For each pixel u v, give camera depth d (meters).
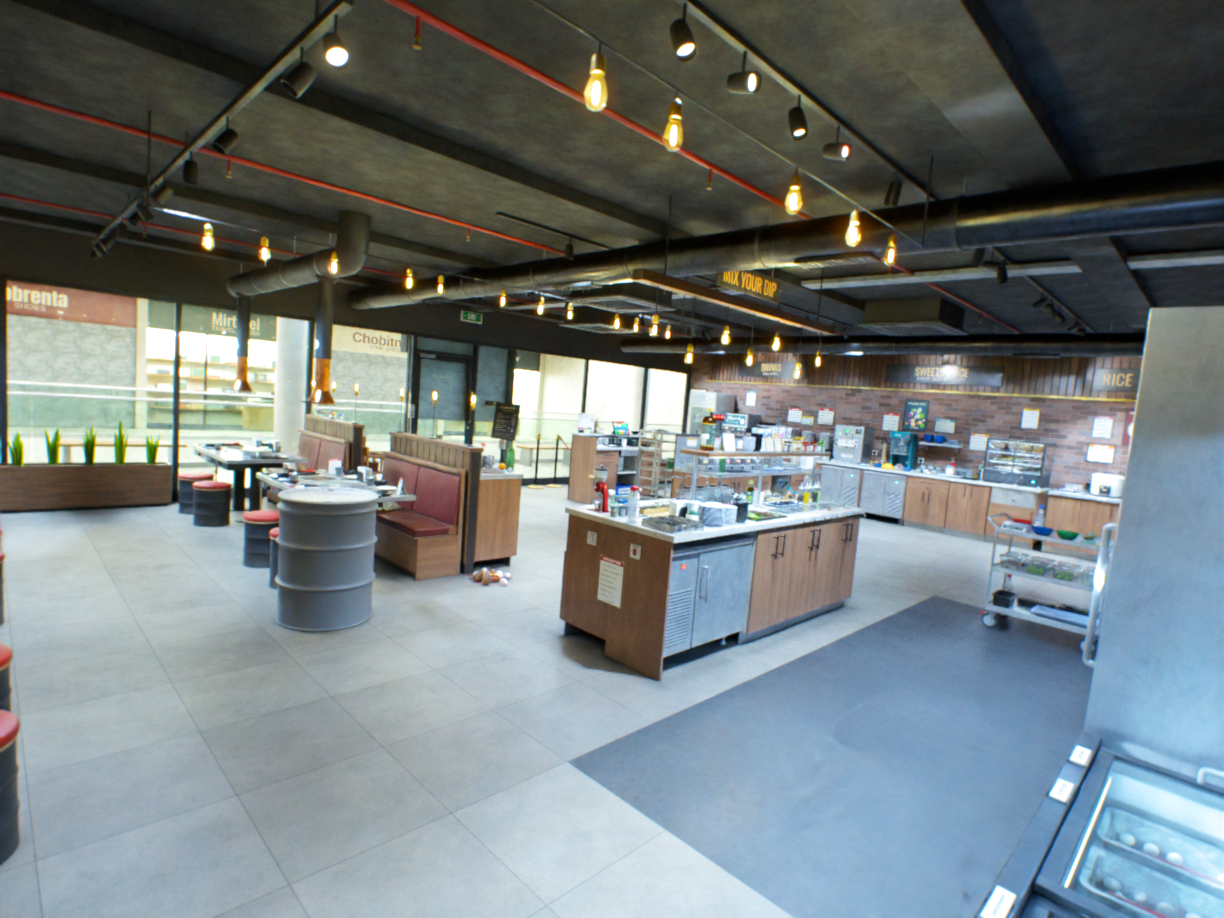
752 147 3.237
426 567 5.488
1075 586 4.970
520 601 5.133
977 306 6.861
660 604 3.848
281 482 5.428
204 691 3.270
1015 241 3.198
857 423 11.807
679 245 4.604
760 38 2.279
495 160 3.685
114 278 7.104
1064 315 6.927
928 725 3.562
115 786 2.469
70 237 6.793
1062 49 2.176
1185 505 1.517
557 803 2.615
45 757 2.605
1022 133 2.631
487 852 2.300
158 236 6.676
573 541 4.401
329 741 2.920
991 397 10.233
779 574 4.732
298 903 1.998
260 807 2.430
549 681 3.736
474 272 6.527
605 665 4.029
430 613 4.690
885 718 3.607
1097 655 1.642
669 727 3.315
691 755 3.063
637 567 3.978
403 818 2.443
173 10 2.381
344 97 3.032
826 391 12.231
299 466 8.270
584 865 2.276
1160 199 2.716
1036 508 9.186
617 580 4.100
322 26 2.173
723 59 2.439
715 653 4.376
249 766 2.679
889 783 2.953
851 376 11.859
